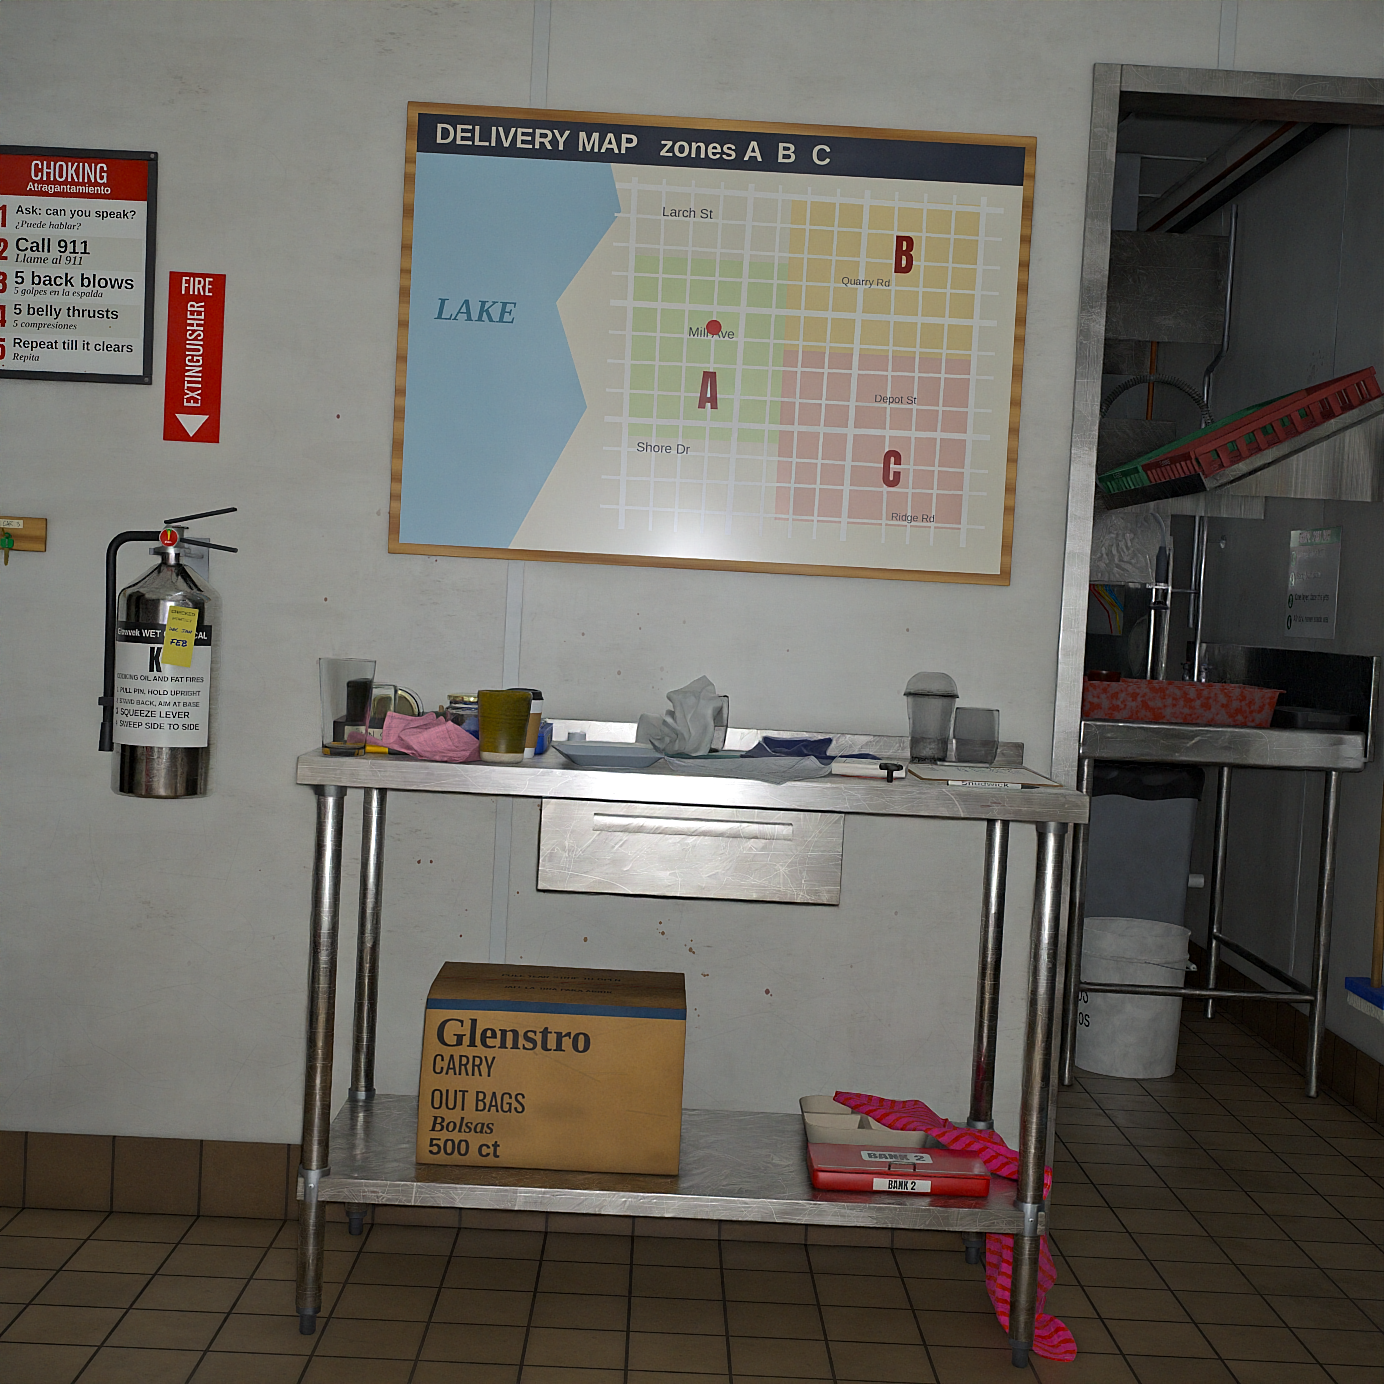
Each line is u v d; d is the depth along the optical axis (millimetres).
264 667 3574
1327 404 5279
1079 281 3561
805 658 3587
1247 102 3568
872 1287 3421
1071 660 3581
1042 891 3050
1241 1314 3385
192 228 3534
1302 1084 5126
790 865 3012
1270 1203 4048
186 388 3544
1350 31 3545
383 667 3577
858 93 3538
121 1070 3607
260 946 3599
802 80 3536
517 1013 3140
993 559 3571
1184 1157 4363
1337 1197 4117
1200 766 6500
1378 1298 3505
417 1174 3094
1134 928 5346
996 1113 3634
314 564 3566
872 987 3619
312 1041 3043
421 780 2993
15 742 3574
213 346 3541
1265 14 3542
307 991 3604
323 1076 3047
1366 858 4951
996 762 3573
